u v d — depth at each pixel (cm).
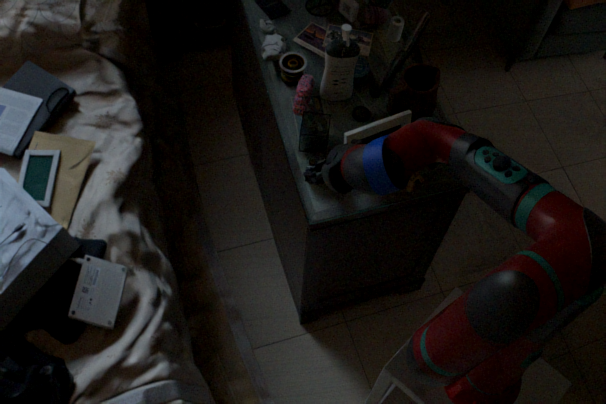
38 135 163.1
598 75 333.9
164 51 246.5
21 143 160.8
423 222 186.7
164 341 153.5
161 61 252.7
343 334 220.6
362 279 206.2
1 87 169.9
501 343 88.4
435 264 246.6
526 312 82.7
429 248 206.2
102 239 154.9
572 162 295.9
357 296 217.1
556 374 160.6
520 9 278.3
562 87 320.0
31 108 165.7
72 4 177.6
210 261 216.5
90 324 147.4
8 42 167.1
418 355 109.6
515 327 84.6
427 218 185.4
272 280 221.9
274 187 195.8
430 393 147.9
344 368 214.4
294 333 214.9
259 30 179.8
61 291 144.9
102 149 172.3
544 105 309.3
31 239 134.5
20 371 123.3
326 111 172.5
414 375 116.4
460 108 291.1
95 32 180.7
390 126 160.2
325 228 158.4
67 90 172.5
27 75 170.5
